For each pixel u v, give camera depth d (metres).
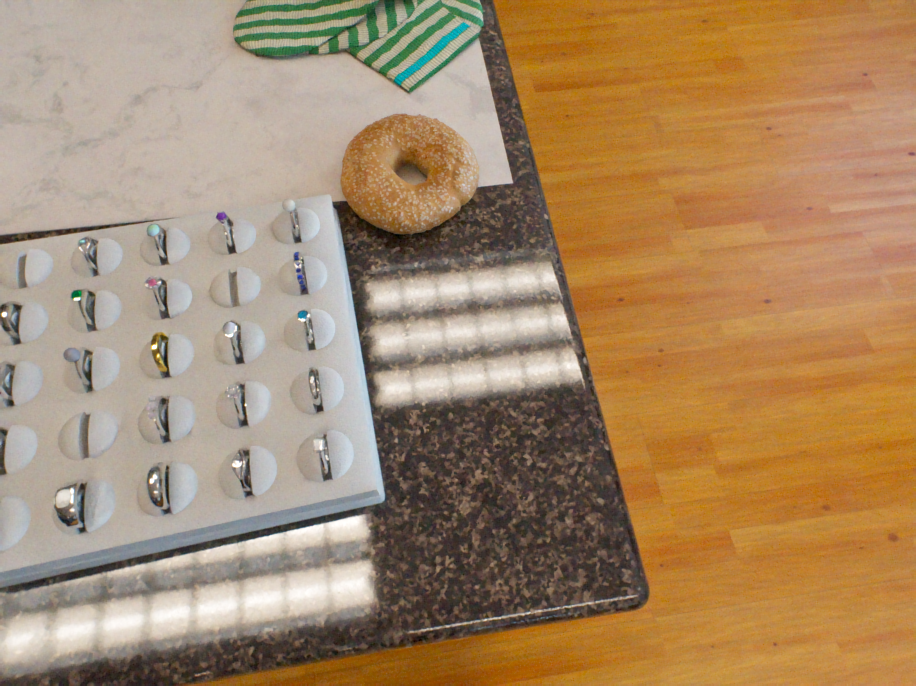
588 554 0.307
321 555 0.305
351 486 0.293
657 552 1.185
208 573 0.300
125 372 0.318
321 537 0.309
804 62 1.802
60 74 0.449
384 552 0.306
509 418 0.338
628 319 1.413
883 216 1.556
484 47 0.471
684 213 1.551
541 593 0.299
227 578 0.299
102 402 0.310
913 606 1.152
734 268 1.480
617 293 1.443
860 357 1.379
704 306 1.431
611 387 1.337
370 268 0.380
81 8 0.481
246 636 0.288
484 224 0.397
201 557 0.304
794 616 1.140
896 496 1.242
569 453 0.330
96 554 0.286
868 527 1.214
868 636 1.128
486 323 0.364
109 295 0.334
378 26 0.467
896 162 1.636
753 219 1.546
